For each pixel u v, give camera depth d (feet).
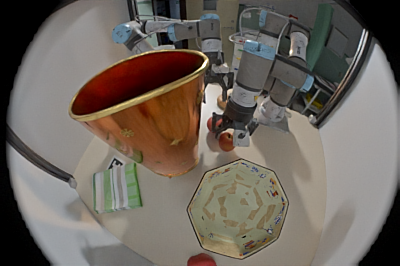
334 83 3.640
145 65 0.588
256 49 0.480
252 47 0.487
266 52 0.471
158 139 0.471
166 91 0.291
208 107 1.742
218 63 0.825
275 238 0.546
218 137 1.217
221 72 0.848
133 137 0.397
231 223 0.898
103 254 0.359
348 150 0.750
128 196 0.990
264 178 0.935
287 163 1.256
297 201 0.982
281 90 1.190
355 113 0.642
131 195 0.998
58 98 0.617
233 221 0.910
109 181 1.048
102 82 0.511
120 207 0.884
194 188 1.128
